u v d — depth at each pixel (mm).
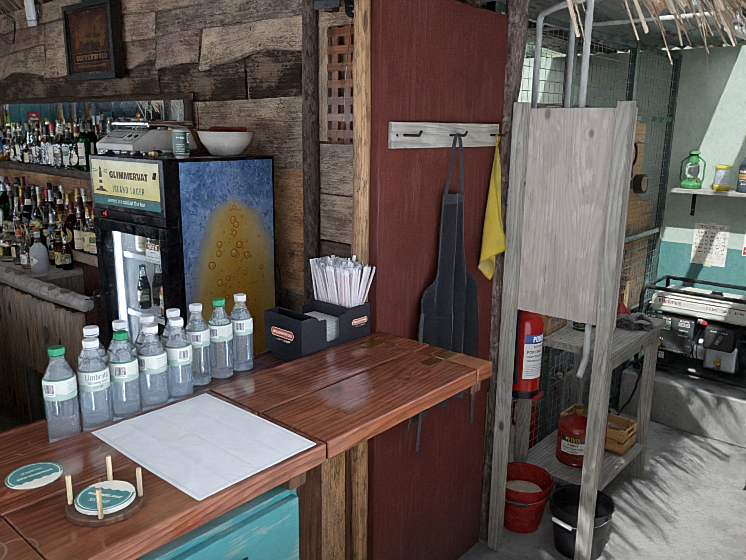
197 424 1396
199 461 1243
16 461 1235
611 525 3034
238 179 2852
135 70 3893
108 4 3764
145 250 3029
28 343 3467
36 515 1067
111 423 1397
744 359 3898
